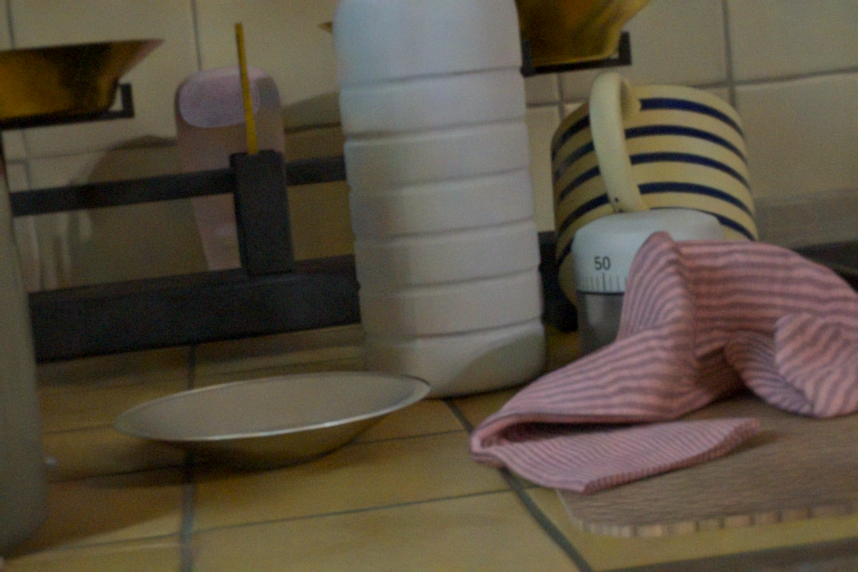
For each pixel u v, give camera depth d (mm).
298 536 533
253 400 692
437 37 709
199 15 1031
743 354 657
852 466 535
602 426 605
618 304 722
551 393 595
